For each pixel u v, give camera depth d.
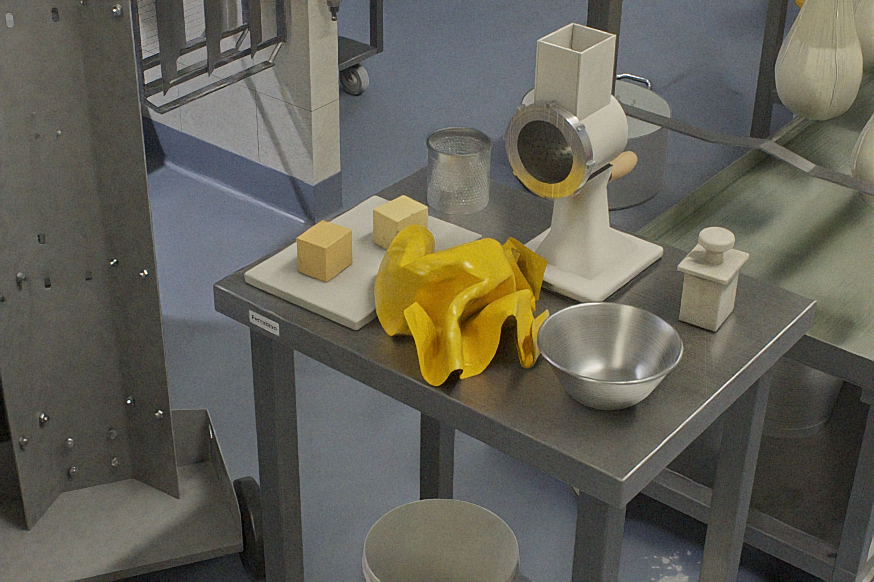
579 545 1.596
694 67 4.562
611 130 1.667
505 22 4.868
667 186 3.868
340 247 1.760
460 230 1.874
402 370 1.630
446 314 1.599
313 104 3.483
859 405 2.743
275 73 3.513
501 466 2.846
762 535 2.441
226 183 3.810
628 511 2.735
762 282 1.802
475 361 1.639
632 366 1.621
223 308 1.788
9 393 2.335
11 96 2.163
